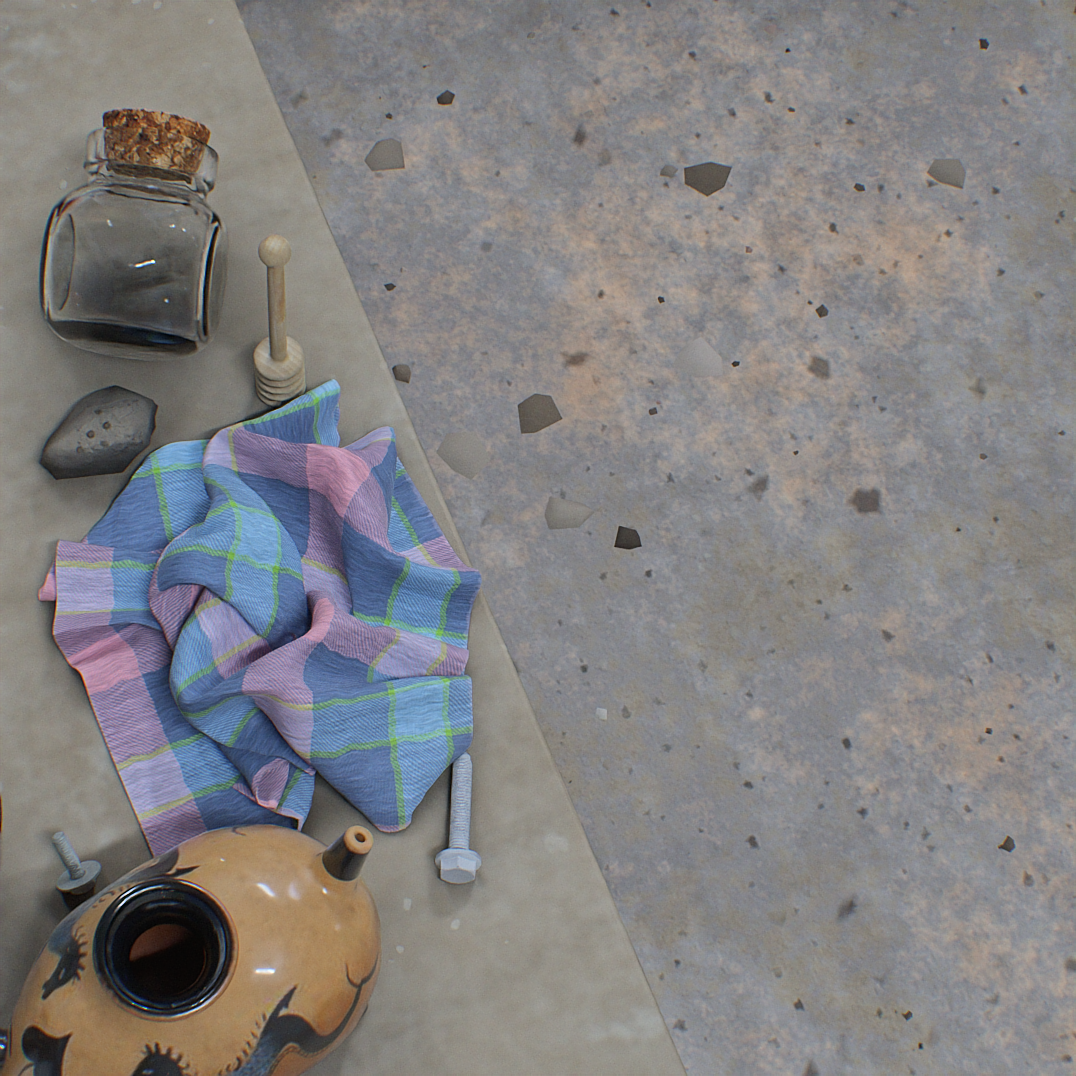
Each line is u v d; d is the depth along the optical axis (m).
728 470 2.000
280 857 0.982
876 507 1.993
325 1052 0.987
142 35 1.229
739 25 2.167
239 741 1.071
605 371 2.029
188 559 1.071
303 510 1.122
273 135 1.210
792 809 1.891
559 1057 1.041
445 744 1.076
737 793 1.894
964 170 2.119
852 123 2.133
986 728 1.924
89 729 1.088
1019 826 1.894
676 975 1.837
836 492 1.996
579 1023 1.047
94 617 1.092
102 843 1.068
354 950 0.981
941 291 2.073
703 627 1.946
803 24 2.171
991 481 2.007
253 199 1.195
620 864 1.869
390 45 2.143
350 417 1.152
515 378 2.023
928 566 1.975
